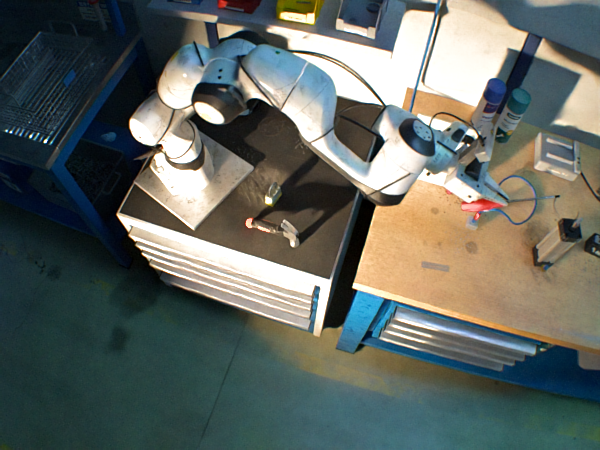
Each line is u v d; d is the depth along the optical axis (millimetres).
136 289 2118
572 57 1163
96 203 1923
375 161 931
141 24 1663
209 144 1558
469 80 1405
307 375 1927
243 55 898
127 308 2073
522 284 1185
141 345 1990
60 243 2233
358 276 1209
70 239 2244
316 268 1360
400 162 883
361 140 1578
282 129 1603
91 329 2021
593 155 1394
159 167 1445
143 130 1132
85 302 2084
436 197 1319
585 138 1399
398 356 1957
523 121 1459
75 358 1952
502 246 1241
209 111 897
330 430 1812
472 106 1487
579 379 1670
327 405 1863
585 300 1153
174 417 1838
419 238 1258
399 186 914
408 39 1356
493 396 1849
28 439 1754
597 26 998
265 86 845
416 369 1926
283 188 1490
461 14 1206
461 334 1252
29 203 2118
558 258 1218
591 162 1380
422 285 1194
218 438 1798
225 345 1993
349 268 2159
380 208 1304
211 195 1462
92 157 2165
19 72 1586
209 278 1587
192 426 1821
